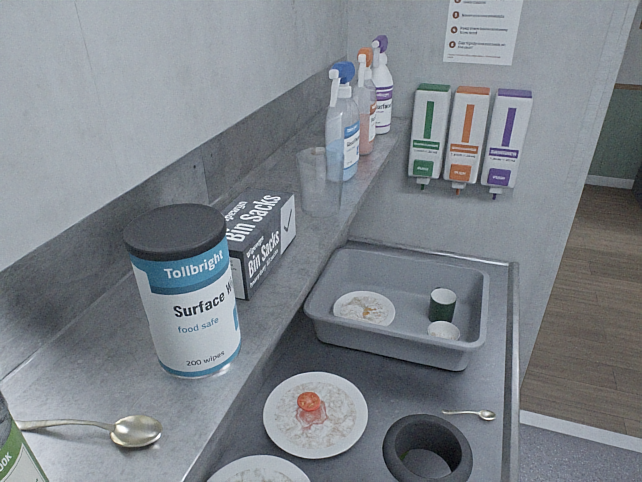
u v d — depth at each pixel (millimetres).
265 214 755
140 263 498
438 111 1517
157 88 726
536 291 1833
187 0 757
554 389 2406
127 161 691
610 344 2671
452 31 1464
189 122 820
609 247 3539
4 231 523
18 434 339
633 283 3153
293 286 741
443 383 1301
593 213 3998
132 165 703
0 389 538
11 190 523
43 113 545
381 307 1553
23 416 537
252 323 669
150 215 550
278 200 797
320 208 965
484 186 1680
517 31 1404
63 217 598
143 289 522
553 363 2558
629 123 4119
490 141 1511
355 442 1128
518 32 1407
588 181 4487
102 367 601
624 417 2250
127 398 558
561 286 3140
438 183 1733
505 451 1115
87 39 584
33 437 514
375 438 1158
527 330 1938
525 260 1781
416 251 1874
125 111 670
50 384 578
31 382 579
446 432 1154
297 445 1132
